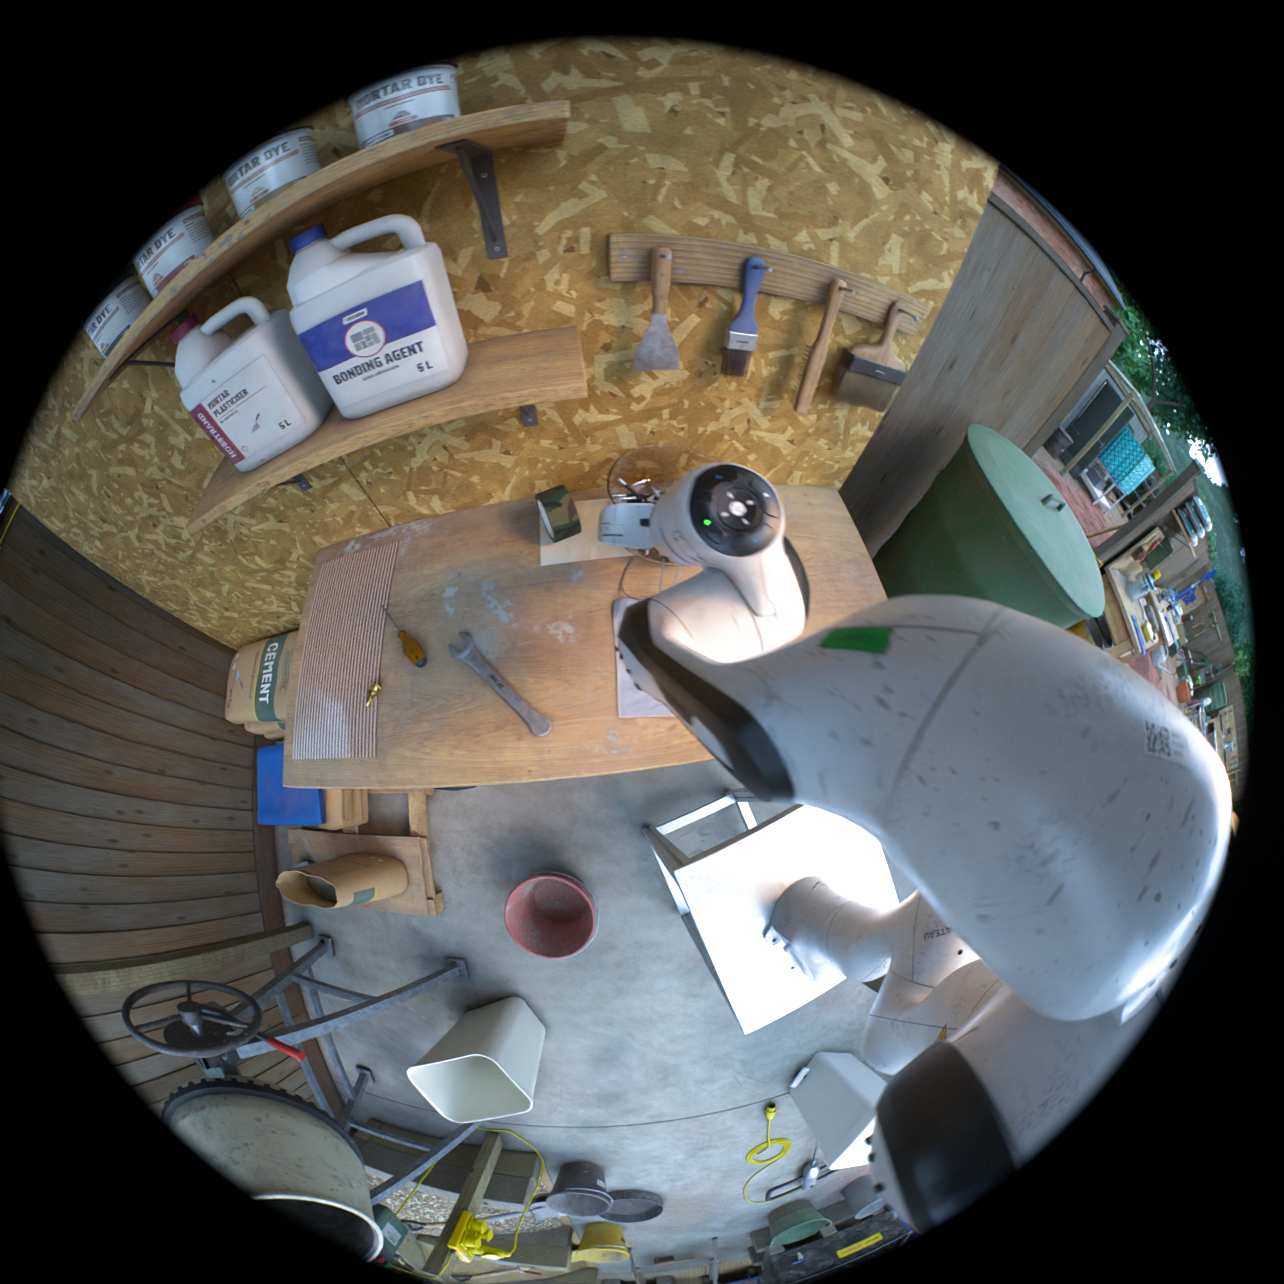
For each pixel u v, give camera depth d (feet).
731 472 0.783
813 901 1.594
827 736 0.416
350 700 2.155
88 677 1.322
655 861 4.468
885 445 2.684
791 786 0.495
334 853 3.997
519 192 0.661
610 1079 3.352
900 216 0.523
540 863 4.458
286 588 2.951
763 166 0.505
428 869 4.110
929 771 0.269
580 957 4.048
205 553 2.046
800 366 1.596
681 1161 2.587
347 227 0.545
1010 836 0.170
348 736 2.079
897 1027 0.593
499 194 0.651
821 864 1.885
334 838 4.066
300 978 2.550
